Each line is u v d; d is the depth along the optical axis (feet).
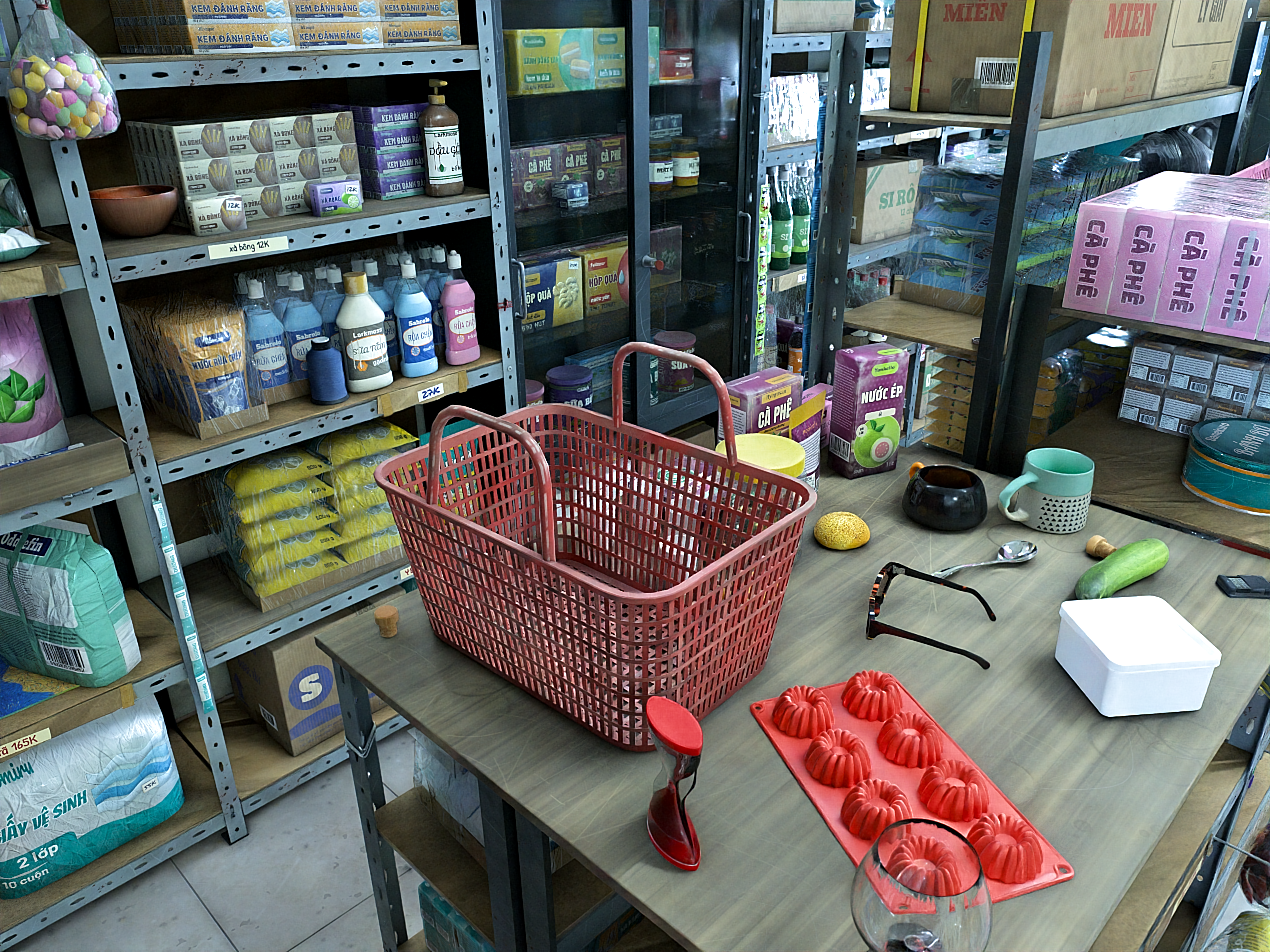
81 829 6.329
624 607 3.902
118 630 6.058
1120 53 5.002
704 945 2.474
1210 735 3.161
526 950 3.452
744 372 9.897
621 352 3.654
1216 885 5.229
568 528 4.515
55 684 6.078
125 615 6.115
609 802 2.931
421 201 6.704
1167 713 3.263
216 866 6.826
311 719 7.355
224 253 5.732
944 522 4.374
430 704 3.365
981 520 4.416
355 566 7.197
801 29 9.077
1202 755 3.077
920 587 4.004
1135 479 4.941
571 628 2.988
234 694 7.893
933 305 5.780
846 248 5.336
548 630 3.092
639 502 3.889
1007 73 4.754
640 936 3.742
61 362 6.377
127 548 6.937
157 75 6.274
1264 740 4.733
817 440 4.587
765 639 3.391
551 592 2.972
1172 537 4.352
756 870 2.689
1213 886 4.947
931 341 5.166
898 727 3.093
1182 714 3.258
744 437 4.208
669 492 3.769
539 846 3.021
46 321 6.243
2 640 6.155
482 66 6.592
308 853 6.921
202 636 6.541
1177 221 4.195
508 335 7.451
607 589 2.741
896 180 11.025
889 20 9.966
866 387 4.734
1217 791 4.389
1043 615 3.805
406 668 3.555
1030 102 4.295
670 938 3.731
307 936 6.291
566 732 3.222
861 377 4.696
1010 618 3.789
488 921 3.659
